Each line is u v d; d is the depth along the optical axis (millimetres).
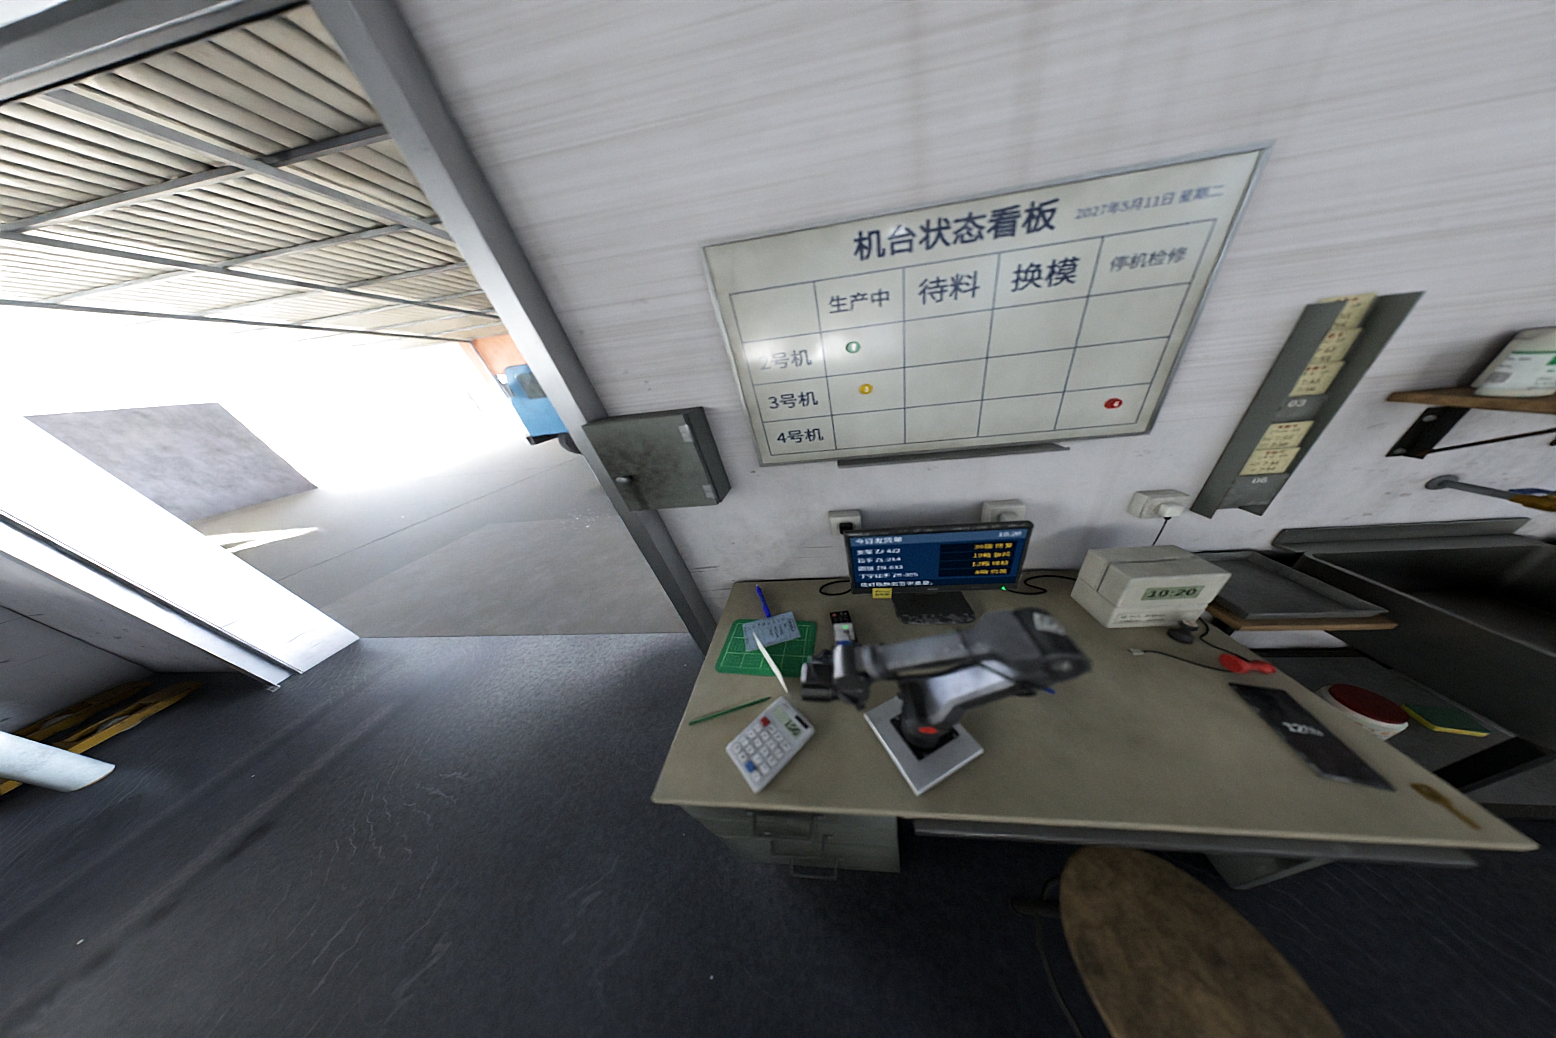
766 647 825
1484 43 428
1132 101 475
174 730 1498
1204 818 461
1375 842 438
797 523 953
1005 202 535
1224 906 523
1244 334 623
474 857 959
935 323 638
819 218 571
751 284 623
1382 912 701
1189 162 497
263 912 902
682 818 987
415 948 810
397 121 479
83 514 1294
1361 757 502
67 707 1666
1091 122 489
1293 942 680
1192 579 667
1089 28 443
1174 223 536
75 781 1276
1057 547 937
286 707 1546
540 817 1030
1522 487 749
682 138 528
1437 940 663
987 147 510
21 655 1590
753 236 579
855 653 493
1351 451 730
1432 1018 594
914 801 515
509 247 599
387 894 907
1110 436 733
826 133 514
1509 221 516
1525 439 692
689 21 463
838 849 712
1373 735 525
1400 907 704
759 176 547
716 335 688
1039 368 670
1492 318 584
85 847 1099
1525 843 409
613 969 747
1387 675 988
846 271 601
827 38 463
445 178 512
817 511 924
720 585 1128
